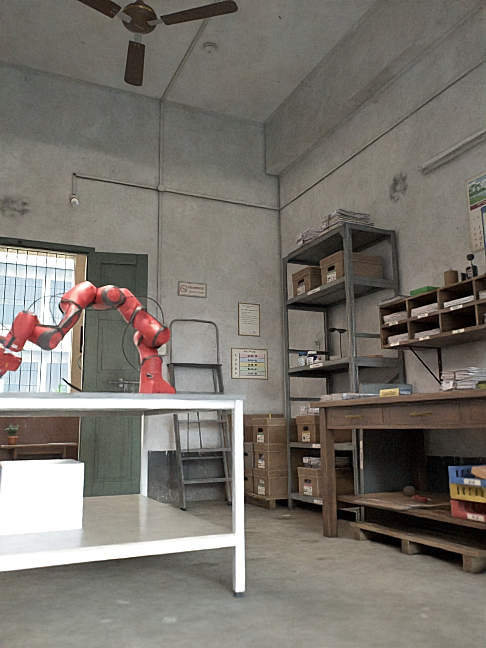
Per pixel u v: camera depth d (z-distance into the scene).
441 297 3.154
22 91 4.786
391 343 3.486
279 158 5.427
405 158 3.983
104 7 3.171
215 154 5.482
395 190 4.060
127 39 4.486
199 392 4.771
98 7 3.166
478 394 2.239
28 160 4.709
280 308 5.499
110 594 2.146
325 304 4.700
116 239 4.916
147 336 2.882
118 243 4.917
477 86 3.421
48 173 4.762
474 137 3.334
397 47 3.900
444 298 3.163
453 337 3.148
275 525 3.595
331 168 4.858
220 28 4.375
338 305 4.625
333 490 3.234
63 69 4.850
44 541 2.009
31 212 4.648
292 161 5.431
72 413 3.303
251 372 5.244
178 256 5.136
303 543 3.034
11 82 4.760
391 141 4.138
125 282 4.773
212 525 2.294
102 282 4.738
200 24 4.328
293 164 5.477
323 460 3.272
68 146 4.875
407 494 3.070
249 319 5.329
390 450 3.589
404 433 3.652
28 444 6.518
